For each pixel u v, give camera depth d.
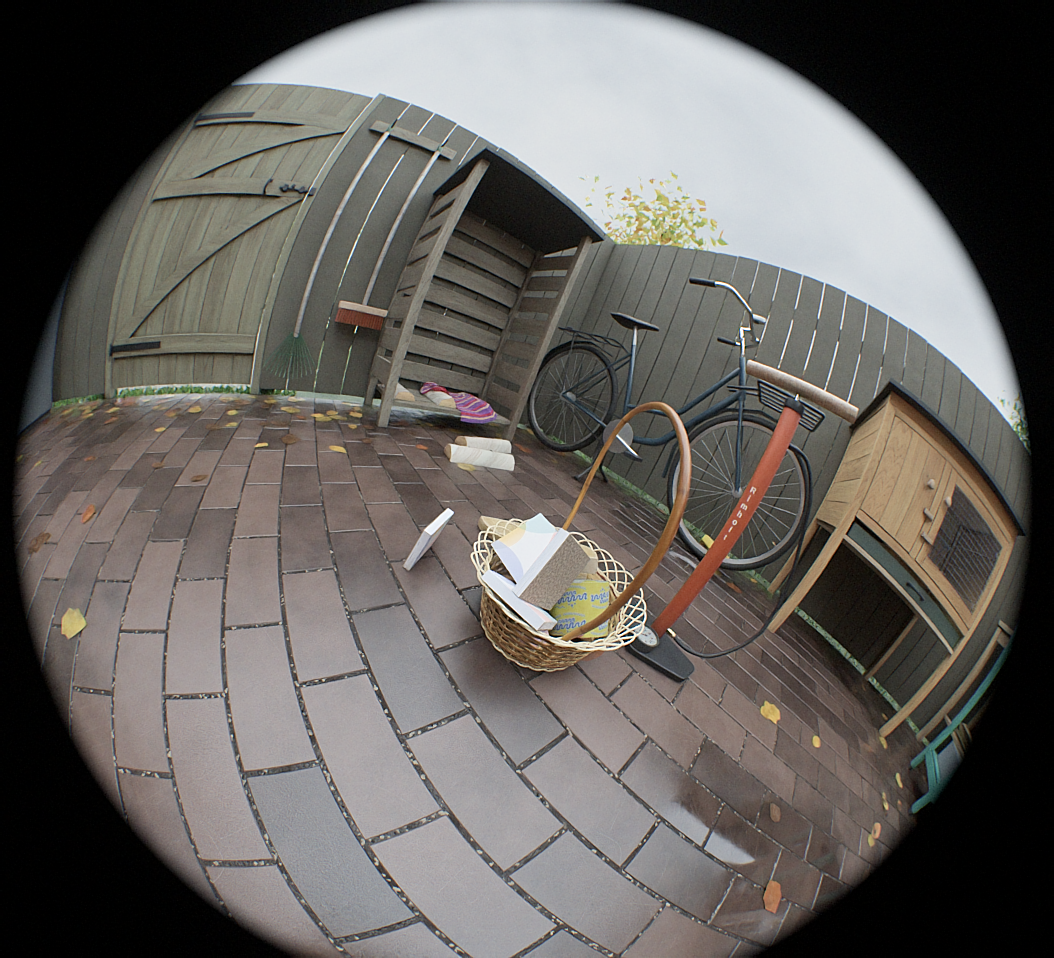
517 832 0.181
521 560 0.446
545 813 0.211
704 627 0.678
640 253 1.534
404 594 0.465
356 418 1.138
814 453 0.964
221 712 0.147
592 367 1.956
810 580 0.667
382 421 1.138
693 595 0.499
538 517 0.496
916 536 0.325
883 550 0.447
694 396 1.448
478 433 1.602
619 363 1.794
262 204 0.431
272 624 0.292
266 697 0.204
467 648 0.416
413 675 0.339
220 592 0.270
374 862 0.100
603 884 0.116
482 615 0.460
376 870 0.091
